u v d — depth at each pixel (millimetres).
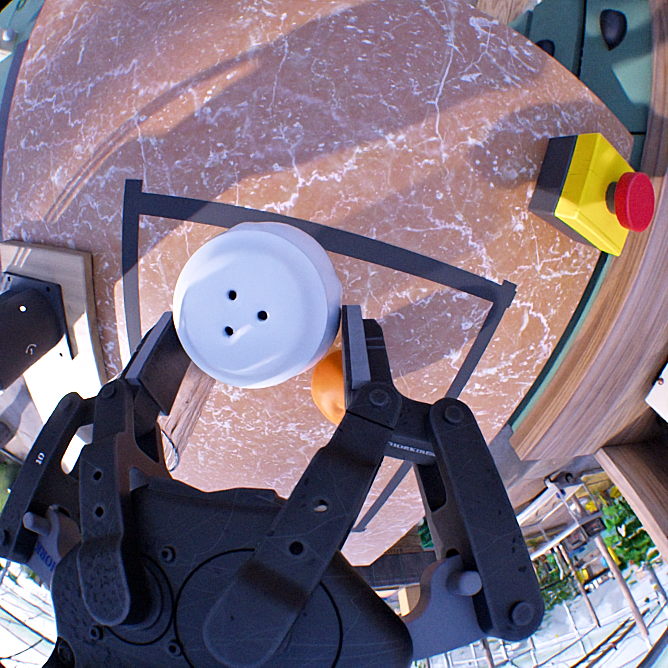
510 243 191
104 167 139
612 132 137
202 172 154
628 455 317
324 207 174
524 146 154
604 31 127
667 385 226
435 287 206
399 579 1005
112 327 201
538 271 203
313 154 156
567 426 280
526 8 417
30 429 1467
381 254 191
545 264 200
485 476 52
